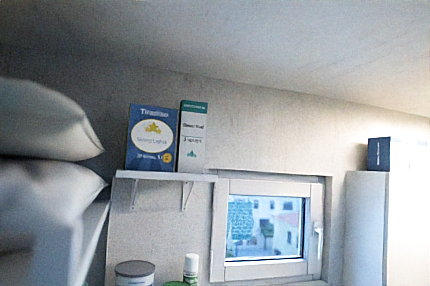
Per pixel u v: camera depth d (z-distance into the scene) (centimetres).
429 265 108.2
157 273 97.3
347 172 125.6
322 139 123.0
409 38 66.2
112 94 95.9
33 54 88.5
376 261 106.0
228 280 107.9
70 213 32.2
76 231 24.2
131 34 75.8
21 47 87.5
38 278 22.2
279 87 115.2
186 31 72.2
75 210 36.0
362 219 114.9
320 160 122.0
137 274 79.7
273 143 115.0
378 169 117.3
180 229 100.8
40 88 33.2
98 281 89.4
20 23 72.1
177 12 63.3
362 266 112.2
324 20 61.9
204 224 103.7
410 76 90.8
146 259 96.4
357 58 80.8
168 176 81.4
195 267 93.8
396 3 53.4
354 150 128.5
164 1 59.1
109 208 89.2
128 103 97.4
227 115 109.2
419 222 108.3
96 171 92.9
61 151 42.1
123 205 95.0
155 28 71.6
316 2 55.4
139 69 99.3
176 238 100.1
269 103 115.5
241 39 74.6
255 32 70.2
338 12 58.2
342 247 123.4
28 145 35.2
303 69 93.3
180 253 100.3
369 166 121.9
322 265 124.5
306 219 123.4
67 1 60.4
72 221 31.9
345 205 125.1
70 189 39.9
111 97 95.8
